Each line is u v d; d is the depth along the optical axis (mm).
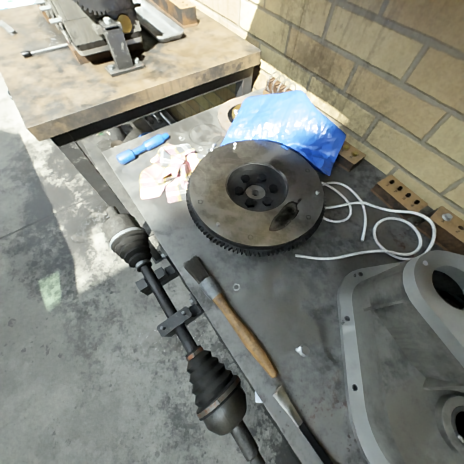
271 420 917
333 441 287
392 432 249
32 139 1645
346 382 314
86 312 1087
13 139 1637
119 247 466
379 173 521
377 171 524
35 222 1314
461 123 389
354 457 280
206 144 544
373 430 283
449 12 336
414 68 401
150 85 517
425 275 247
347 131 568
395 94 444
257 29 627
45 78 513
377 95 471
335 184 499
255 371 320
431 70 384
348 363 322
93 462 836
